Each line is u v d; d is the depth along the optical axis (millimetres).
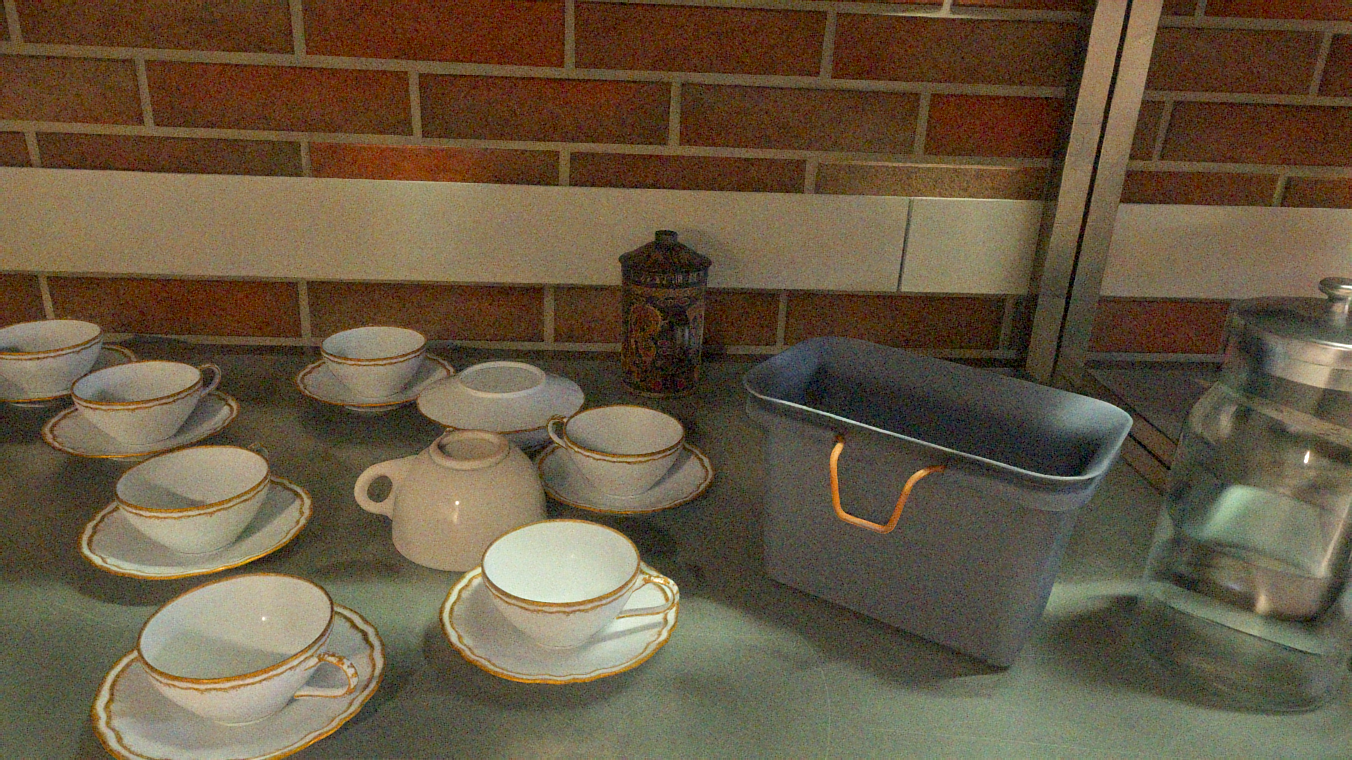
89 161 961
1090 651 605
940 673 578
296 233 983
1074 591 665
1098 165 980
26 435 808
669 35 953
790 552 637
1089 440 599
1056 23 974
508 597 541
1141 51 940
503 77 958
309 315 1035
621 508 706
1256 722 553
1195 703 565
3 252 971
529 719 527
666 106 978
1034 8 968
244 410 870
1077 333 1047
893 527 539
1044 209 1019
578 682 527
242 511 634
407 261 1001
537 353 1032
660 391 930
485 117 970
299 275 999
